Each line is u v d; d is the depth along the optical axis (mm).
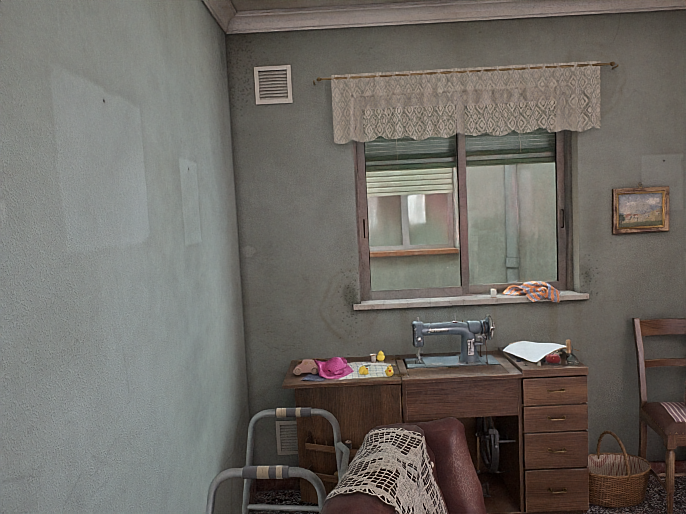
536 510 2722
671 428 2703
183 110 2169
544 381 2666
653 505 2887
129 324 1544
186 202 2150
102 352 1370
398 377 2706
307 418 2872
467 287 3236
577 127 2981
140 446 1580
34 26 1135
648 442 3206
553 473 2705
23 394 1036
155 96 1851
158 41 1909
